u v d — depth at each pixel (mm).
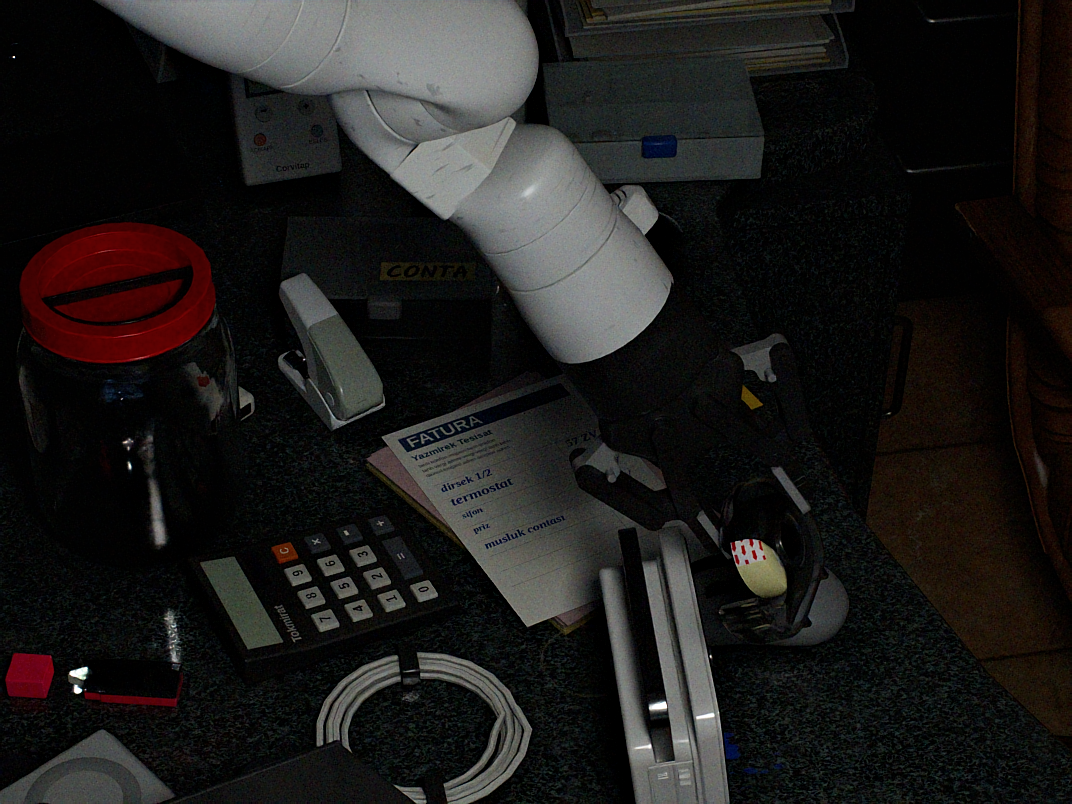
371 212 1879
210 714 1473
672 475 1259
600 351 1189
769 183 1982
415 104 1104
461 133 1143
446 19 1078
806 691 1494
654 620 1398
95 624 1531
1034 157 2087
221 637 1514
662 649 1379
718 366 1235
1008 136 2769
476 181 1147
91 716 1471
